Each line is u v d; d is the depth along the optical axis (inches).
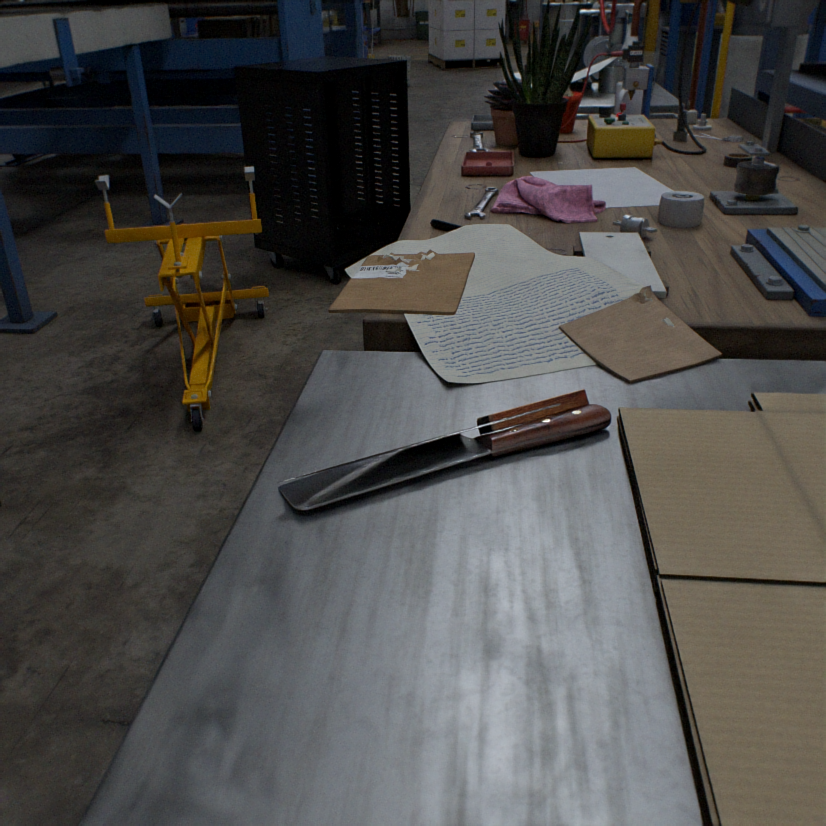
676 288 38.66
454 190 57.72
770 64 84.98
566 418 27.57
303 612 20.60
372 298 38.06
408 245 45.70
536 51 63.99
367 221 161.47
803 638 18.26
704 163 63.59
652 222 48.97
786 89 64.33
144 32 169.90
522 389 31.39
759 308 36.10
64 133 200.61
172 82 321.25
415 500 24.90
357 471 26.01
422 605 20.71
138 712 17.91
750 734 16.01
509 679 18.46
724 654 17.90
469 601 20.80
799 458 24.97
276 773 16.42
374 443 28.03
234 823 15.47
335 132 159.24
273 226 148.92
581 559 22.18
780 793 14.85
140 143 174.69
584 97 111.39
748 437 26.17
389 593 21.15
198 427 98.25
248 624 20.27
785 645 18.09
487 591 21.12
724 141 71.55
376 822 15.41
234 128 195.43
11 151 204.24
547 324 35.24
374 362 33.98
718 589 19.78
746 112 76.02
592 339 34.17
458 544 22.91
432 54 514.74
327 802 15.81
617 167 63.12
